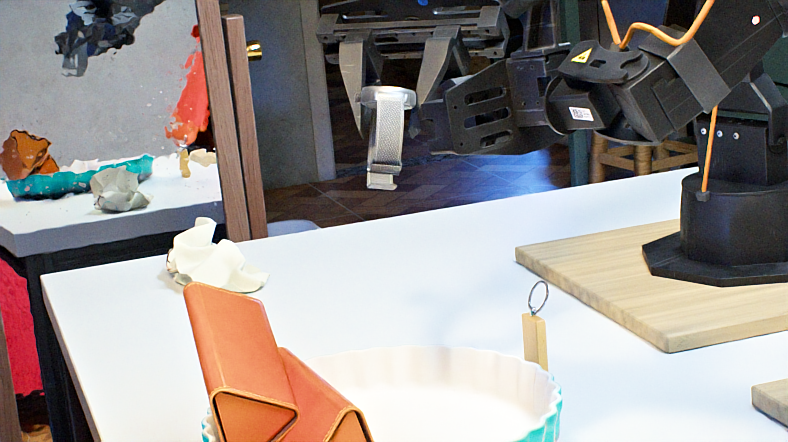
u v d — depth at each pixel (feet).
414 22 4.038
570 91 3.361
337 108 23.580
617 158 15.113
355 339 4.995
